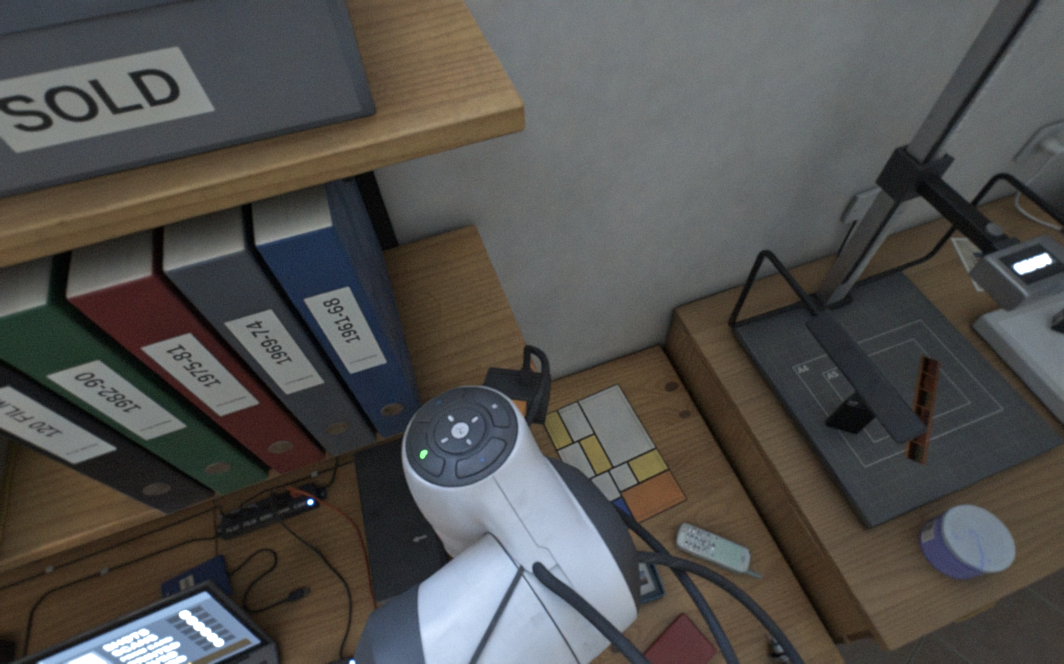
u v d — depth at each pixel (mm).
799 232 1150
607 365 1291
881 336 1114
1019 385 1079
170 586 1042
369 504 1016
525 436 337
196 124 318
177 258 348
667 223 967
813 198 1069
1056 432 1024
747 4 679
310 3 288
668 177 875
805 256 1242
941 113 780
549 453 1178
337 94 331
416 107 352
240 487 581
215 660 947
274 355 438
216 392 448
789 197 1037
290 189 341
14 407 385
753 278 956
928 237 1292
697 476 1141
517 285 955
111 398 412
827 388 1055
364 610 1023
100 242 358
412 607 320
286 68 310
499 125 359
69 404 408
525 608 309
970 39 872
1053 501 957
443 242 770
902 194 868
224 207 335
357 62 320
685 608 1008
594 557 324
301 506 1110
